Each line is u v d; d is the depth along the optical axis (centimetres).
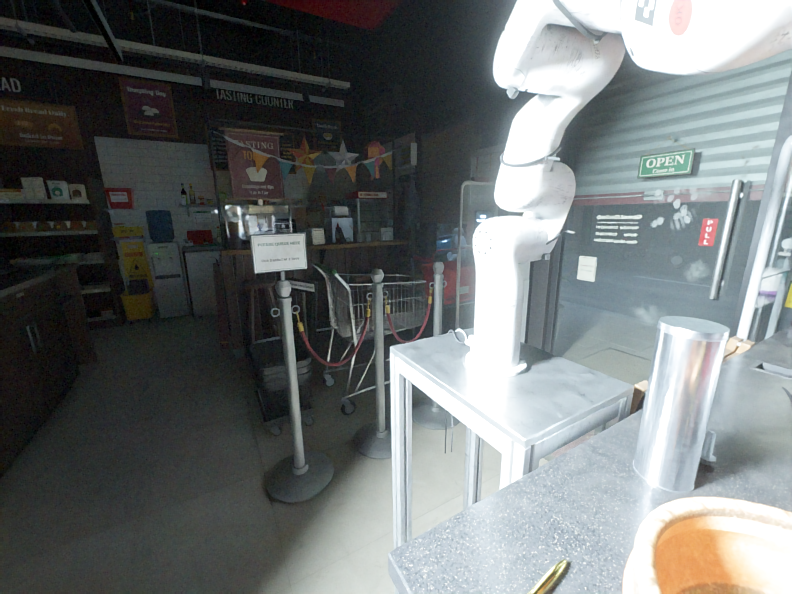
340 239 306.6
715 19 16.9
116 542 131.3
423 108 368.4
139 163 408.5
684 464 41.8
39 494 154.9
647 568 22.3
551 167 59.0
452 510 143.2
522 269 254.9
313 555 125.1
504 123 246.6
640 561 22.9
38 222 351.0
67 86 365.9
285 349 145.2
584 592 31.8
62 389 224.3
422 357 75.9
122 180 403.9
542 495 42.7
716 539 28.5
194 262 402.8
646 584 21.5
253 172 273.5
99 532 135.6
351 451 179.9
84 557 125.7
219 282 287.6
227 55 430.7
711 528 27.8
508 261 61.9
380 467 168.2
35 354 198.1
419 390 241.1
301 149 287.9
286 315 141.7
